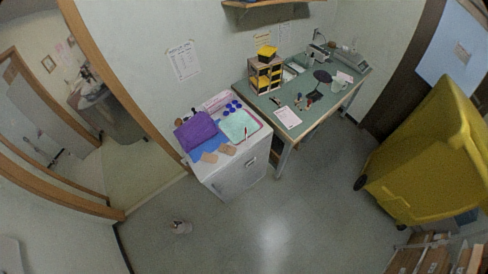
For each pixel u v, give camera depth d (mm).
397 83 990
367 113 1480
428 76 665
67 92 1337
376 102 1300
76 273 425
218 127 865
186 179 1556
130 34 466
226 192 1096
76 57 1767
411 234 892
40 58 698
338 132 1700
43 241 314
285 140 935
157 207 1406
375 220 1117
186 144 772
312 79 1041
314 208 1299
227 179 917
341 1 956
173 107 901
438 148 422
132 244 1182
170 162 1673
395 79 976
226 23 711
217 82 986
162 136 983
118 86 576
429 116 539
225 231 1266
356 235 1088
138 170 1643
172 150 1140
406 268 537
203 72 864
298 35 1092
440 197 460
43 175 598
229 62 926
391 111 1228
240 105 934
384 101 1226
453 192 346
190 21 596
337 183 1392
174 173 1599
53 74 1014
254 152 882
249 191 1449
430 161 498
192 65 784
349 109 1710
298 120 854
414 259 534
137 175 1609
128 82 610
